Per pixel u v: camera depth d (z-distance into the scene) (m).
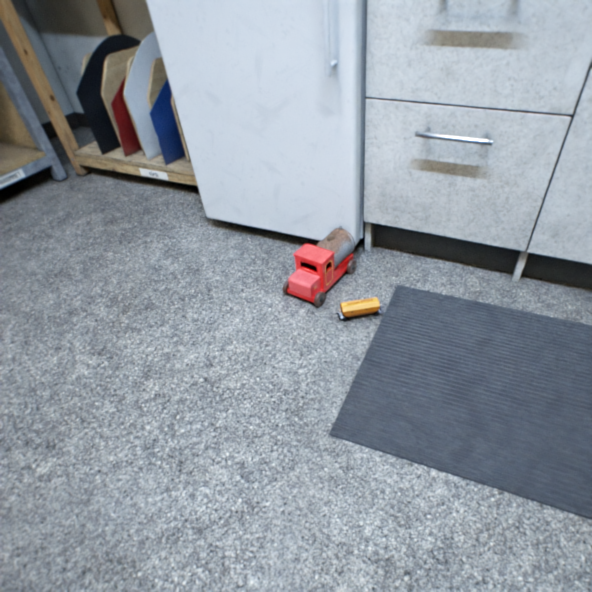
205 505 0.720
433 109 0.907
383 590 0.619
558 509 0.694
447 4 0.779
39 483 0.760
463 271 1.168
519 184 0.939
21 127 1.587
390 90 0.916
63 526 0.703
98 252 1.305
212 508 0.716
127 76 1.443
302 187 1.124
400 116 0.944
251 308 1.087
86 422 0.851
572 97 0.797
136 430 0.833
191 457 0.787
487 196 0.986
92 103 1.515
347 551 0.659
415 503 0.710
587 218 0.930
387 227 1.222
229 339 1.008
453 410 0.835
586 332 0.978
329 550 0.661
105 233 1.386
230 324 1.046
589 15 0.714
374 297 1.027
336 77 0.901
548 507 0.697
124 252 1.299
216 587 0.630
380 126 0.977
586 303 1.056
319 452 0.785
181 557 0.661
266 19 0.880
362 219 1.193
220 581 0.635
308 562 0.650
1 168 1.498
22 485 0.758
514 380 0.884
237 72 0.982
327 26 0.806
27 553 0.674
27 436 0.832
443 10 0.787
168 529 0.693
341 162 1.030
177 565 0.653
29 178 1.723
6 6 1.336
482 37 0.791
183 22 0.955
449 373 0.903
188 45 0.986
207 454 0.790
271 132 1.051
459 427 0.807
